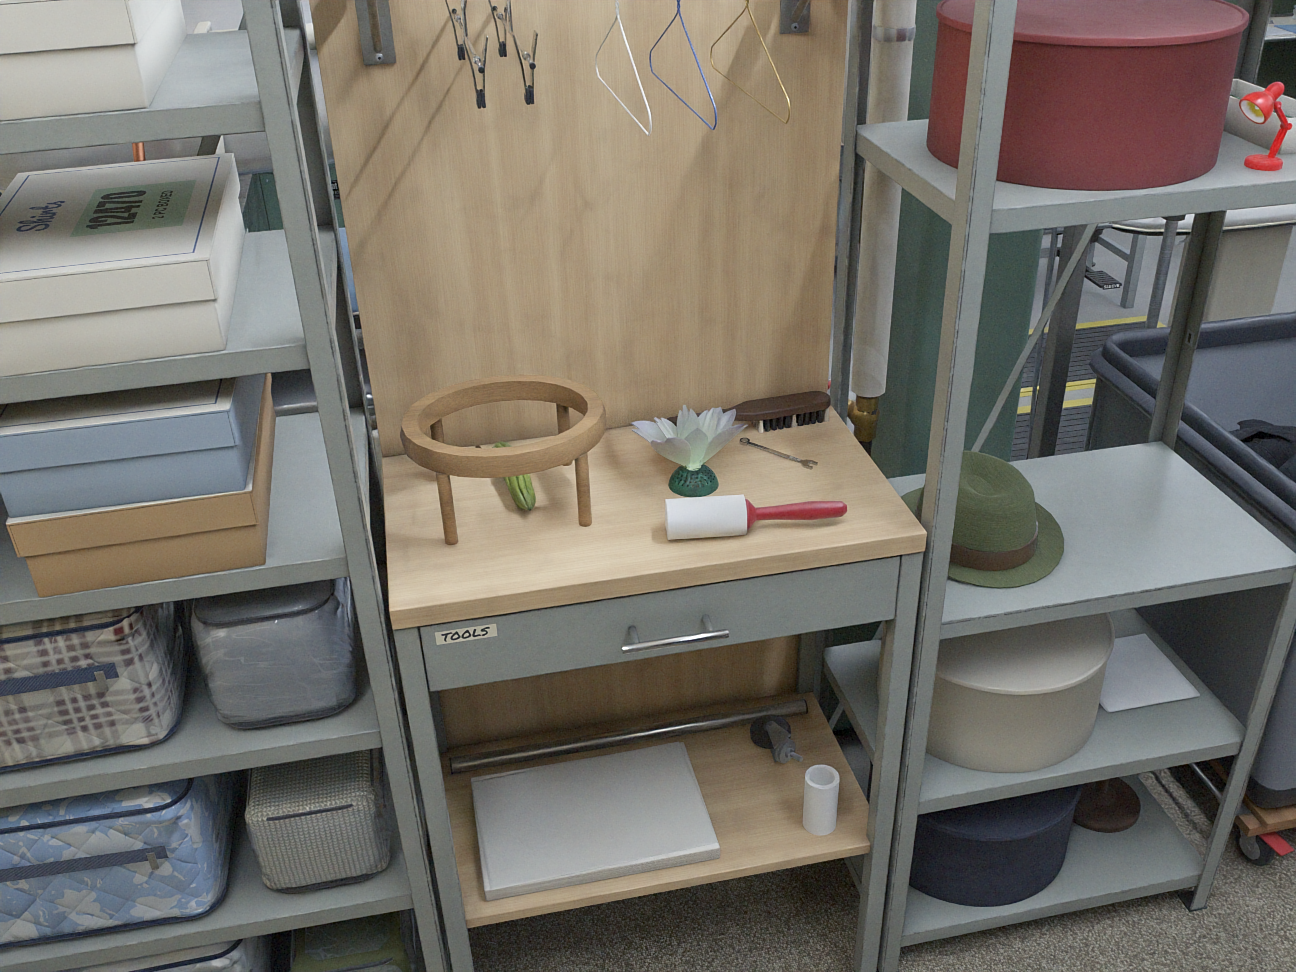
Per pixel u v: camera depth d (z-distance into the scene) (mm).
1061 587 1713
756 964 2057
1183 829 2281
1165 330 2405
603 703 2098
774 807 1935
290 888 1700
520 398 1677
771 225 1711
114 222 1299
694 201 1669
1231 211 2533
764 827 1899
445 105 1536
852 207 1733
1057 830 1993
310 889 1702
